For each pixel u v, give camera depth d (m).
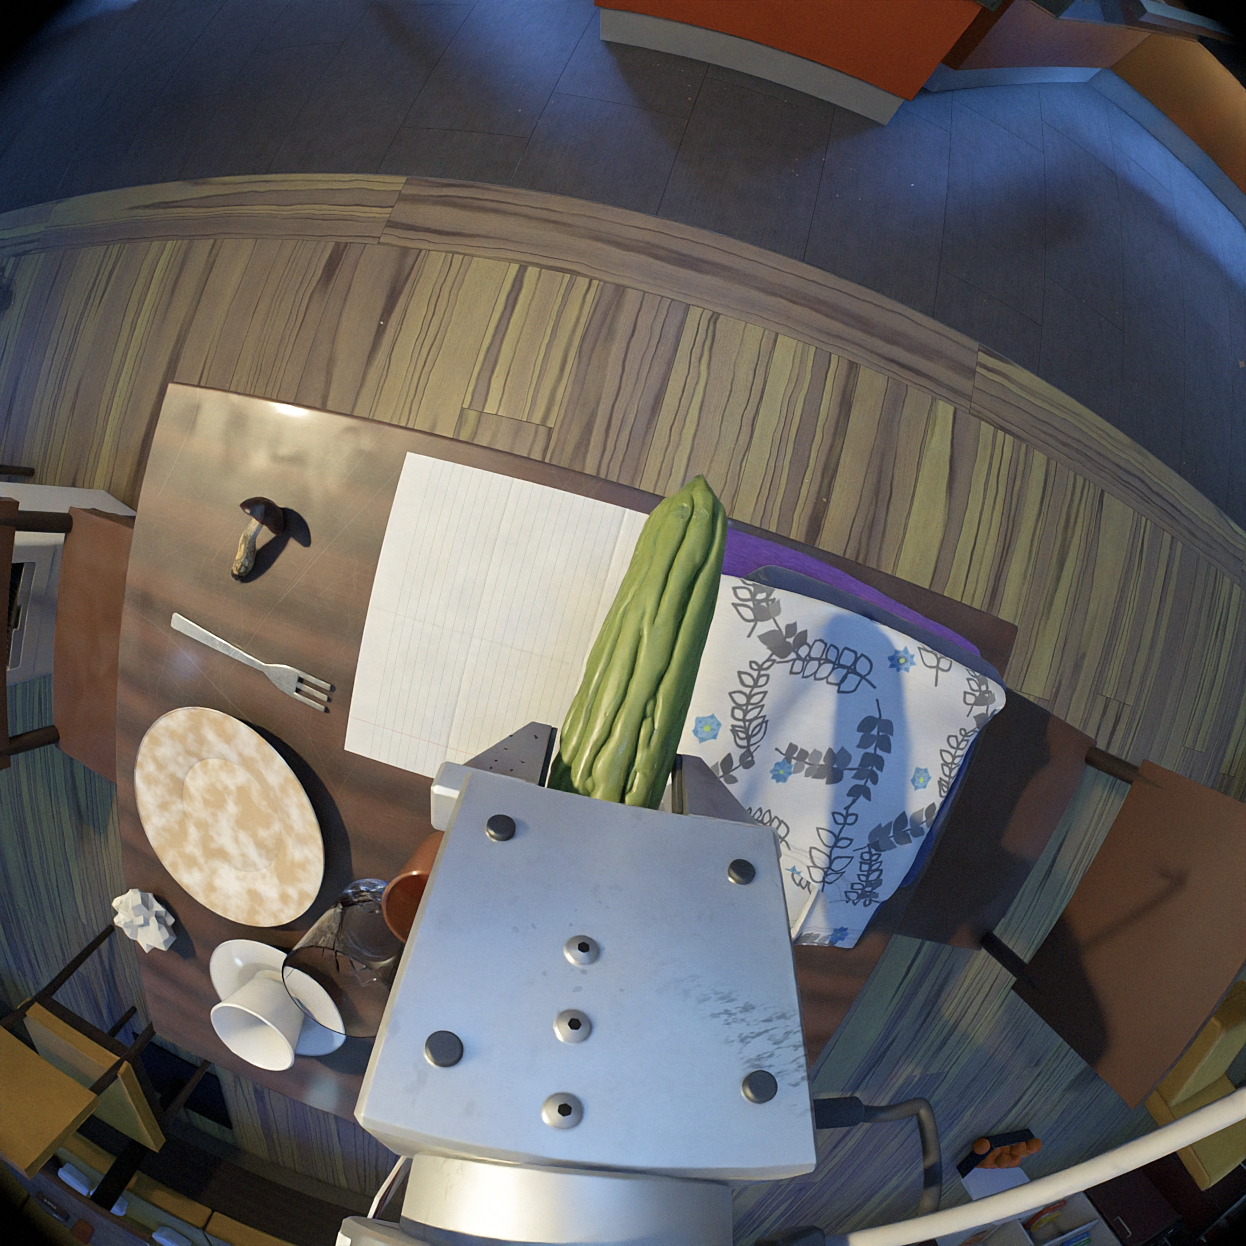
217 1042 0.396
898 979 1.290
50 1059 0.721
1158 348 1.088
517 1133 0.061
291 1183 1.275
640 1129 0.065
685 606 0.179
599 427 1.057
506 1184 0.054
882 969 1.279
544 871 0.104
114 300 0.919
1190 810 0.509
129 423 0.976
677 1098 0.070
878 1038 1.323
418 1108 0.060
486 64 0.907
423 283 0.992
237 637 0.346
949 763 0.358
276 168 0.912
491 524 0.347
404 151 0.936
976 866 0.729
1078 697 1.206
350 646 0.352
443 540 0.346
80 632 0.602
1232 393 1.120
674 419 1.063
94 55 0.714
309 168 0.921
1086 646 1.188
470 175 0.959
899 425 1.087
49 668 0.715
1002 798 0.715
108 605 0.601
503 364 1.029
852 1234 0.056
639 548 0.190
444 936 0.086
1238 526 1.183
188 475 0.327
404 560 0.346
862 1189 1.488
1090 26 0.610
